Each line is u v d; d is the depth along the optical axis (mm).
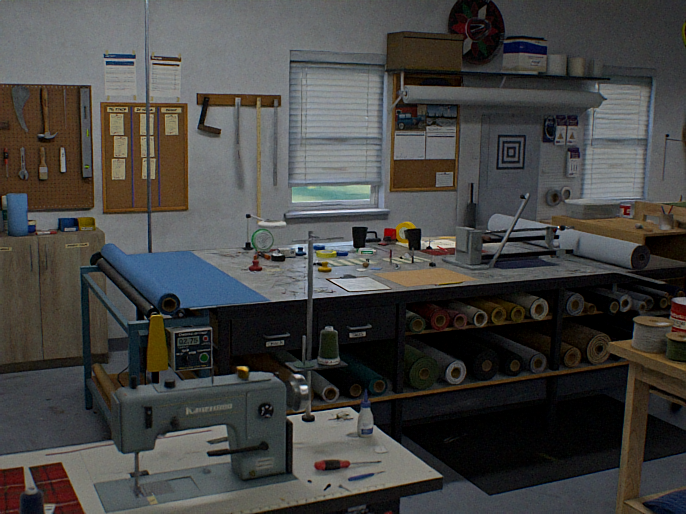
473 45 6842
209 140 6102
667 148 7972
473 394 4462
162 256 4873
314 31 6299
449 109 6883
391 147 6718
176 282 4194
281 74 6247
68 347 5626
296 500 2210
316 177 6535
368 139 6683
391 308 4117
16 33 5443
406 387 4306
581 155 7550
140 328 3624
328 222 6609
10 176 5571
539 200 7404
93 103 5720
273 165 6292
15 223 5389
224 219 6249
